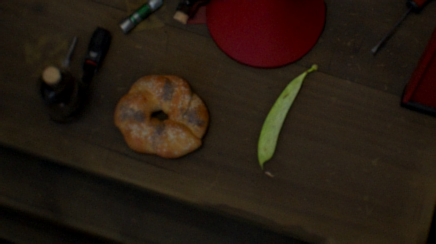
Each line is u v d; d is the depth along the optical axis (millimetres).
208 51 1106
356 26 1130
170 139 1039
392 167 1074
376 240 1044
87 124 1065
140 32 1108
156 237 1424
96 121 1067
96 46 1079
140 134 1039
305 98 1094
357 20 1132
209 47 1107
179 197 1046
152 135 1039
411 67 1117
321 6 1120
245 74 1099
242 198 1049
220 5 1097
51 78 976
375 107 1097
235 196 1050
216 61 1102
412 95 1076
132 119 1044
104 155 1055
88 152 1055
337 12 1134
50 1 1113
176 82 1063
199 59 1101
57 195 1435
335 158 1073
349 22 1131
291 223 1044
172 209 1440
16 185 1435
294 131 1080
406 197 1063
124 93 1081
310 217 1047
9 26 1099
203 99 1085
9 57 1086
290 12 1077
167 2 1123
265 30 1075
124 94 1081
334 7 1136
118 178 1049
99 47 1080
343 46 1120
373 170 1071
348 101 1097
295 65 1107
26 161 1449
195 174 1055
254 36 1080
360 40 1124
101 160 1053
